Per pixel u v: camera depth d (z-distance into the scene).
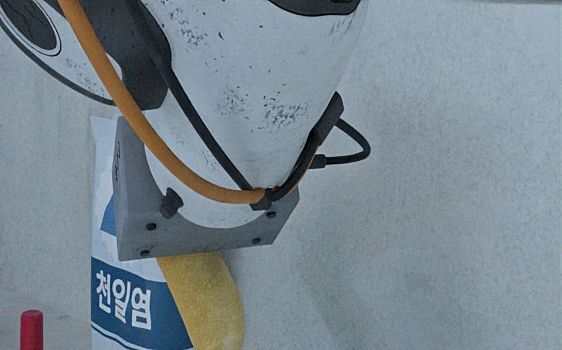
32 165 0.901
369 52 0.631
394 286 0.636
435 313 0.616
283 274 0.702
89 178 0.846
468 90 0.585
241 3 0.282
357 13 0.304
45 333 0.828
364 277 0.652
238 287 0.735
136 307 0.689
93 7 0.309
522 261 0.572
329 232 0.669
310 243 0.681
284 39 0.289
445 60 0.593
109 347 0.720
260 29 0.287
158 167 0.413
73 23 0.227
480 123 0.581
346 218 0.657
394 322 0.639
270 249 0.708
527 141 0.562
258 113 0.324
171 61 0.326
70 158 0.861
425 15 0.600
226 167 0.341
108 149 0.724
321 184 0.669
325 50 0.300
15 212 0.927
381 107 0.629
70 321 0.861
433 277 0.615
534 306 0.570
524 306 0.574
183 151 0.379
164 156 0.265
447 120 0.596
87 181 0.848
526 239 0.569
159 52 0.279
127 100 0.244
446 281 0.608
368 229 0.646
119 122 0.461
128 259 0.506
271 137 0.341
